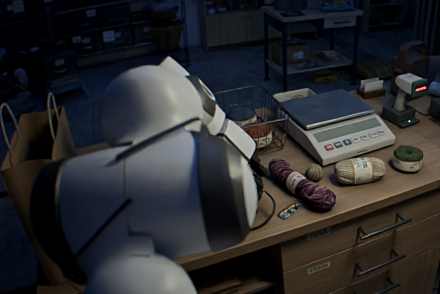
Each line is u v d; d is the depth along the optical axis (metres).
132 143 0.368
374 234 1.140
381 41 5.595
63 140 0.776
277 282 1.129
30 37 3.525
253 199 0.374
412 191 1.181
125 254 0.301
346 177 1.141
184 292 0.301
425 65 1.669
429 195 1.270
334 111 1.365
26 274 1.745
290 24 5.220
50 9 3.508
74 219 0.299
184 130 0.383
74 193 0.305
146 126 0.371
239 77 4.194
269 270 1.159
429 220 1.333
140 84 0.373
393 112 1.490
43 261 0.713
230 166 0.352
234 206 0.344
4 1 3.206
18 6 3.312
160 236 0.324
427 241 1.386
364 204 1.101
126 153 0.330
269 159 1.256
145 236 0.315
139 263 0.294
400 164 1.222
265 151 1.279
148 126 0.372
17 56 3.232
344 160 1.162
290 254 1.063
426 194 1.259
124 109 0.365
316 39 5.494
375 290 1.357
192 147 0.357
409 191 1.173
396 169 1.256
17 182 0.628
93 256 0.299
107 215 0.306
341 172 1.139
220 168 0.346
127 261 0.293
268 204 1.072
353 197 1.124
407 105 1.546
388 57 5.015
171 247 0.335
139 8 4.440
